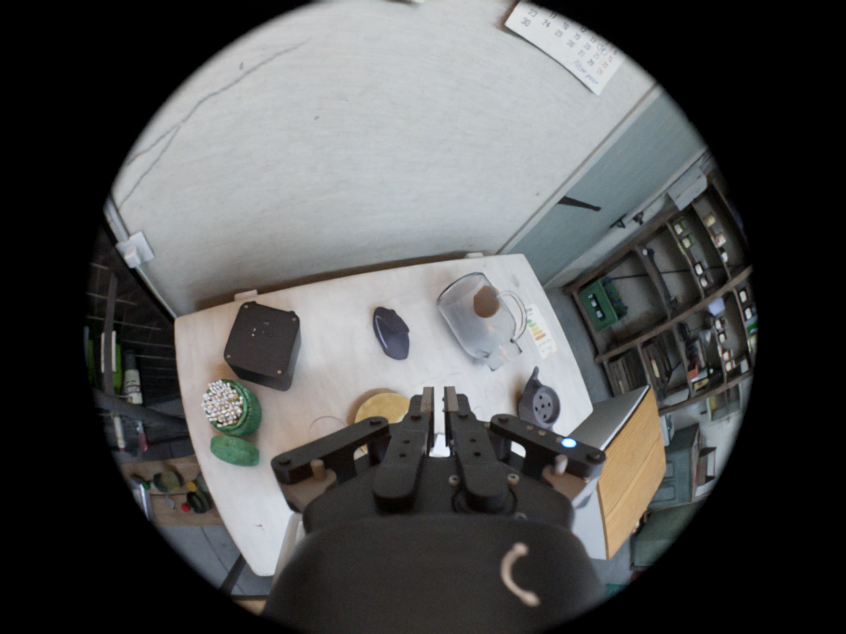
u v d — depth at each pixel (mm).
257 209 432
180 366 394
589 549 713
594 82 307
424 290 676
